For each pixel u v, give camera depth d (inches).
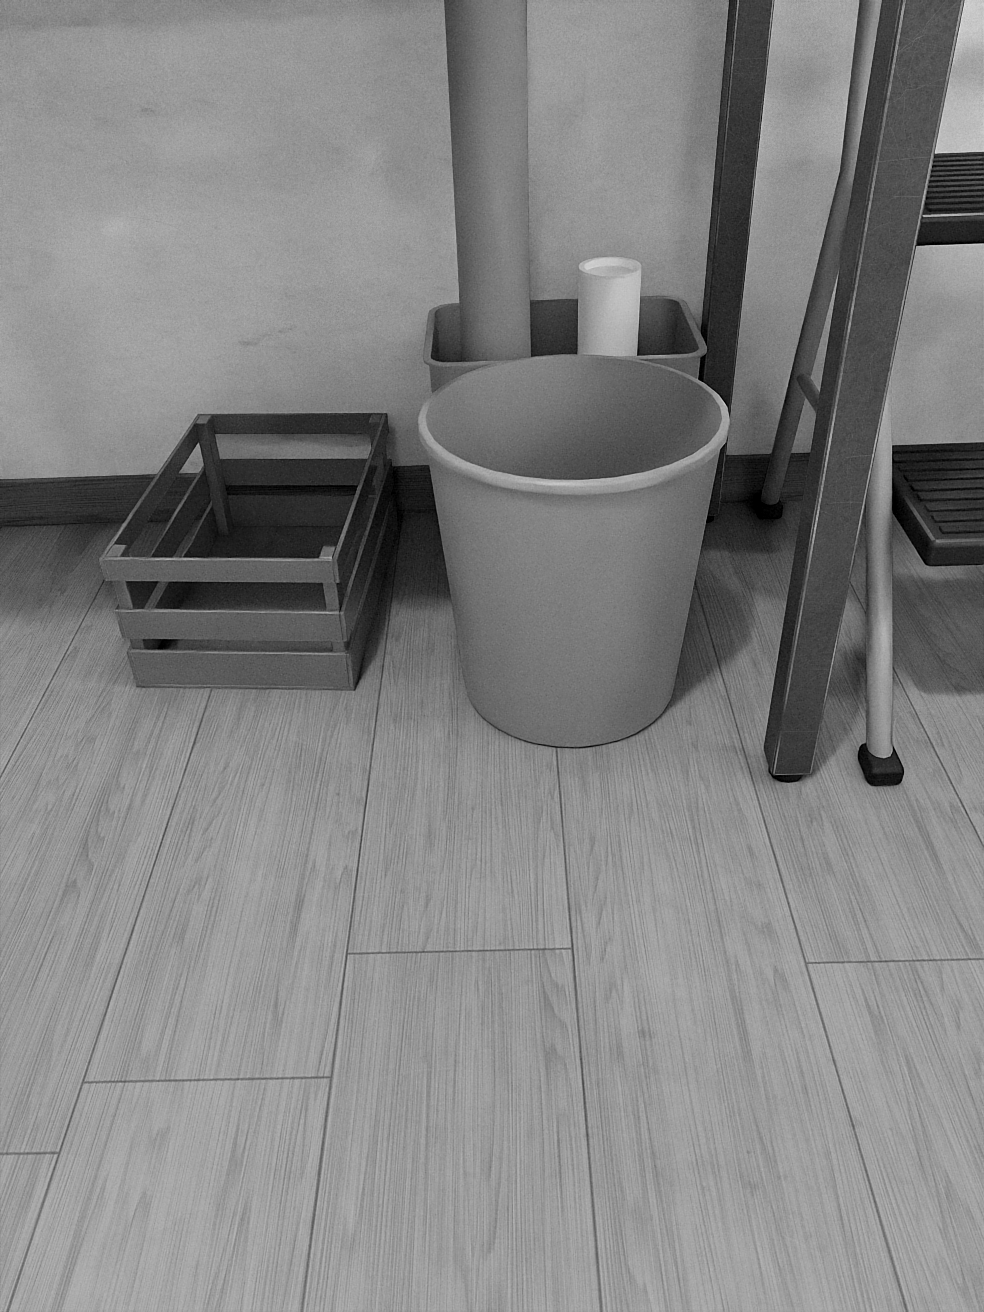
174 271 51.89
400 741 44.01
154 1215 28.84
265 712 45.84
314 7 45.33
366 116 47.83
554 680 40.83
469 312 46.81
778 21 45.64
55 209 50.18
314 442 57.25
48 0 45.18
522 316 47.00
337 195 49.81
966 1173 28.95
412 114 47.78
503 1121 30.62
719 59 46.49
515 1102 31.07
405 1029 33.15
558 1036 32.76
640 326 52.15
